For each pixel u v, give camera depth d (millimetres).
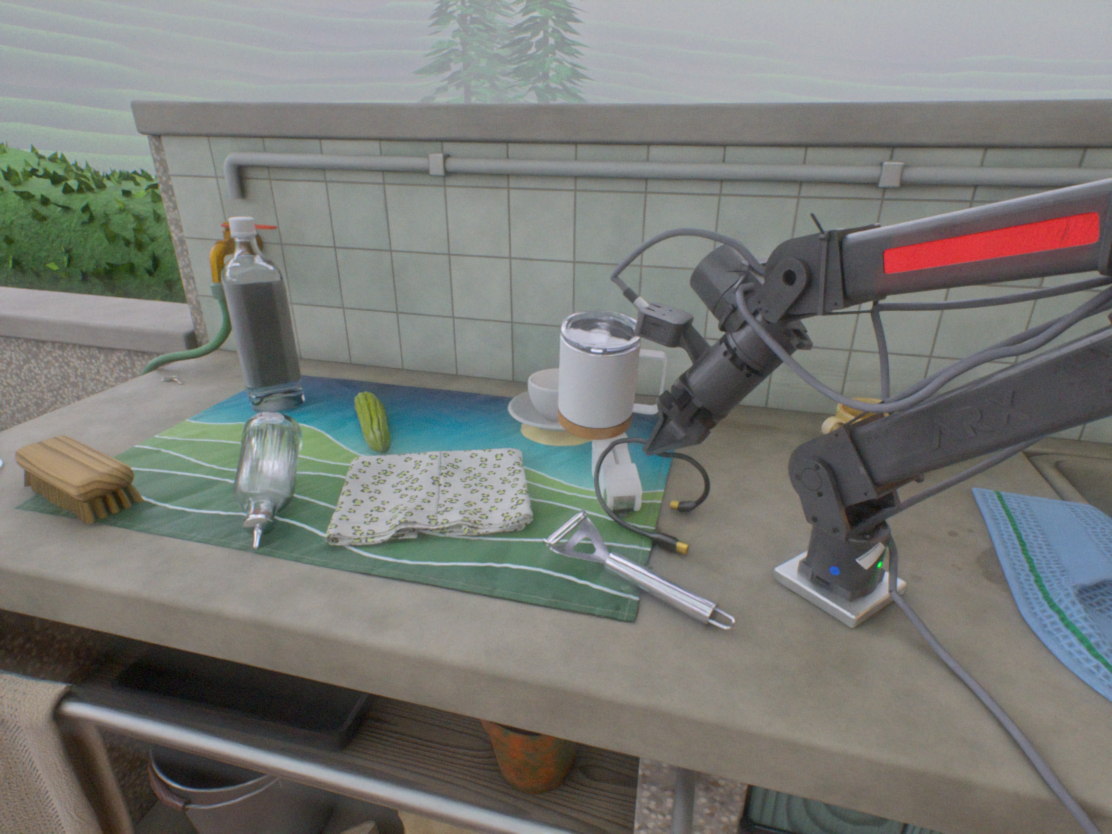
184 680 929
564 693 490
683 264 918
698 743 475
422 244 1009
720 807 552
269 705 890
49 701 586
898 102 773
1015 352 421
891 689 488
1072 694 487
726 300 587
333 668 550
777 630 543
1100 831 394
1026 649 527
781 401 960
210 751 553
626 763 814
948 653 510
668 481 768
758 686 489
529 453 826
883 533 549
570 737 508
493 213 960
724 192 866
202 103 1002
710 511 709
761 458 823
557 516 693
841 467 525
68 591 604
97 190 1811
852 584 557
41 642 867
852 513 572
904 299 862
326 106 952
